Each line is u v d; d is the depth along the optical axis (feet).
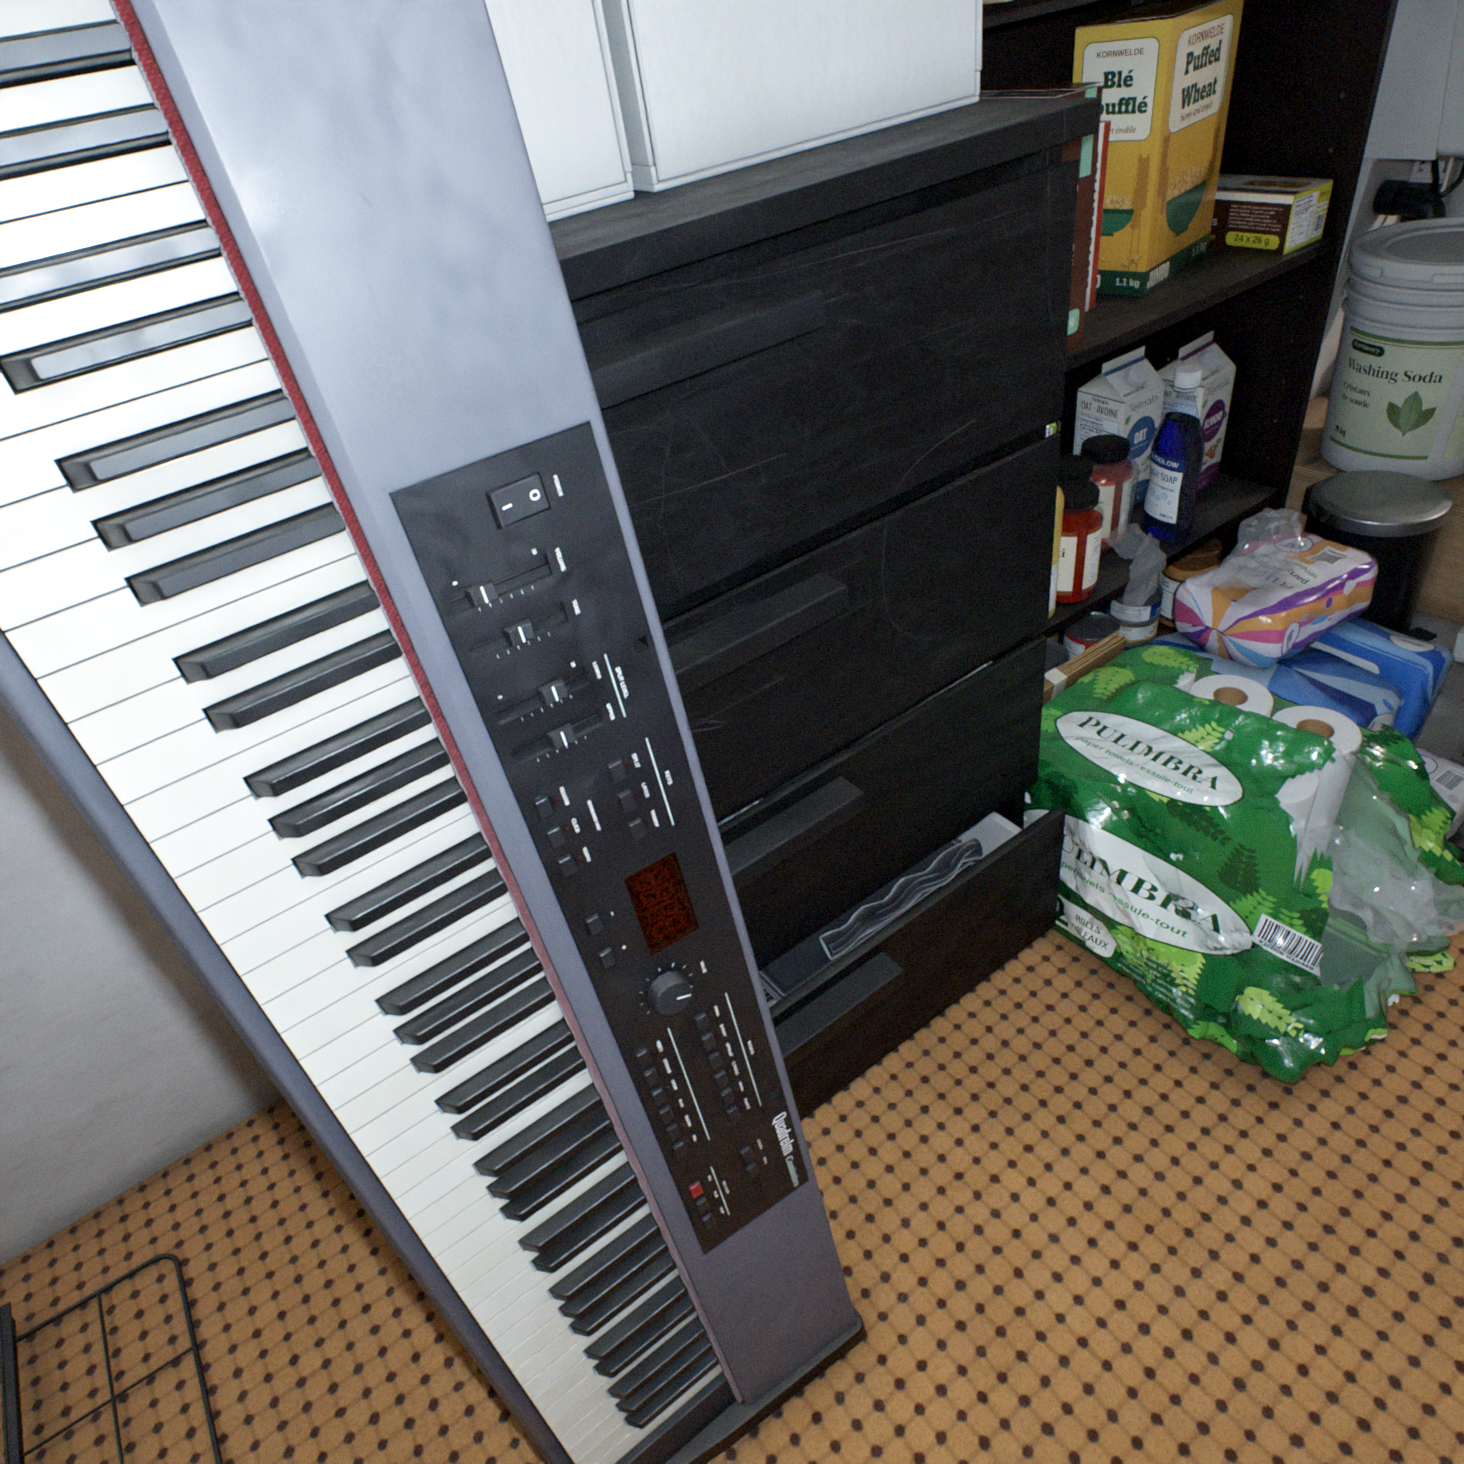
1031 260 2.627
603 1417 2.759
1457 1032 3.799
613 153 2.214
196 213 1.304
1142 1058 3.906
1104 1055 3.940
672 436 2.226
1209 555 5.426
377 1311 3.566
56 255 1.275
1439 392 5.411
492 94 1.369
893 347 2.484
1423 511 5.213
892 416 2.587
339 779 1.685
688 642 2.505
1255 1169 3.507
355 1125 1.952
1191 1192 3.477
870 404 2.525
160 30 1.172
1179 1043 3.933
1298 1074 3.553
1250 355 5.090
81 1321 3.698
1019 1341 3.191
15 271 1.196
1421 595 5.896
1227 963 3.691
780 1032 3.308
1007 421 2.857
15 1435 3.282
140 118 1.208
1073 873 4.134
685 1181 2.473
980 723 3.488
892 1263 3.437
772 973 3.513
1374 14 4.025
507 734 1.750
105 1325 3.672
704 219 1.995
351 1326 3.538
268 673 1.559
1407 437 5.619
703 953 2.202
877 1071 4.032
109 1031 3.741
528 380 1.541
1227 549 5.720
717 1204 2.576
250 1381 3.441
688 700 2.619
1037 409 2.910
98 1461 3.311
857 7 2.382
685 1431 2.973
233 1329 3.591
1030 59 4.161
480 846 1.845
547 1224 2.346
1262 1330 3.116
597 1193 2.388
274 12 1.217
